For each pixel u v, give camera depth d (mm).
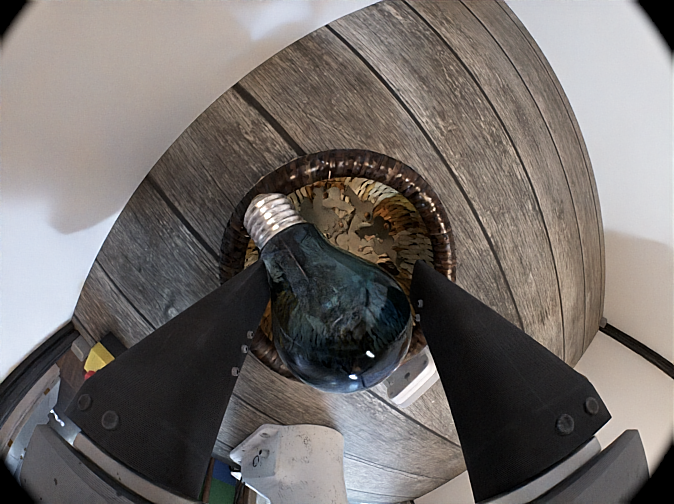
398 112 235
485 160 262
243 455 311
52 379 765
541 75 243
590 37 102
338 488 222
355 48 211
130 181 188
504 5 202
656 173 118
